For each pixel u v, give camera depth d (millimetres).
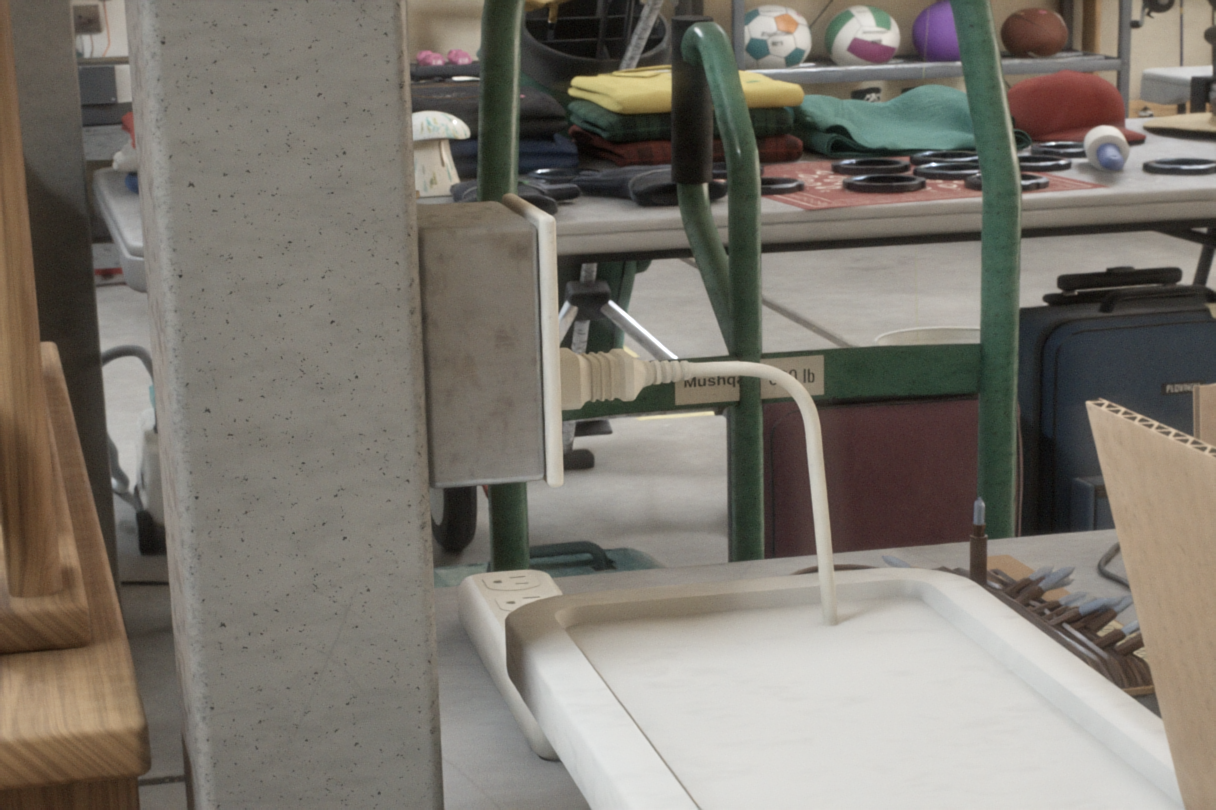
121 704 971
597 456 4594
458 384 930
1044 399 3193
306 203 886
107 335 5838
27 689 991
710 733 905
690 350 5535
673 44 1717
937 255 6728
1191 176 3149
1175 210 3038
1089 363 3168
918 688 949
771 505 2972
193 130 870
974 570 1326
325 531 920
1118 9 7427
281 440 907
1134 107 7597
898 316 5881
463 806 1129
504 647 1264
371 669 939
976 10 1633
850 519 2982
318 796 947
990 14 1638
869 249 6848
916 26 7166
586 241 2873
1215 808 591
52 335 3470
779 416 2944
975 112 1644
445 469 937
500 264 921
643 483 4394
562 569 3185
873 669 971
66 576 1074
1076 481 3186
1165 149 3422
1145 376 3193
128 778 970
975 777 858
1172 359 3196
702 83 1720
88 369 3495
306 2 868
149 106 868
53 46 3368
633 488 4361
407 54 883
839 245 2965
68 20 3363
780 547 2983
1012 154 1643
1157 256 6644
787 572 1480
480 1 7090
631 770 853
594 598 1048
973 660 980
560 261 2890
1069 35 7483
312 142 881
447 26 7087
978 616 1014
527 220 929
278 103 875
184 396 895
